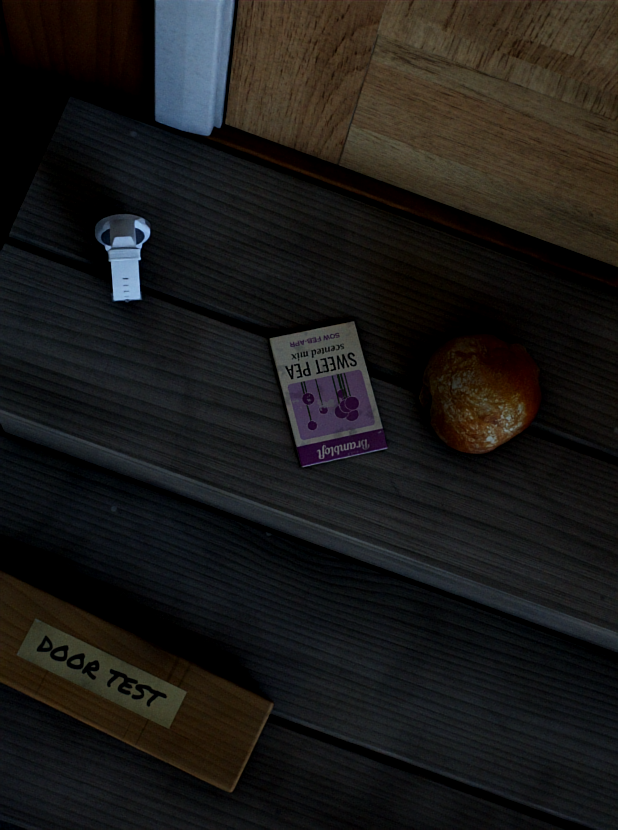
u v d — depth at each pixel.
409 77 1.059
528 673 1.337
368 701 1.315
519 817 1.304
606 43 0.940
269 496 1.169
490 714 1.324
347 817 1.287
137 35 1.136
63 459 1.340
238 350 1.197
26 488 1.330
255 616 1.323
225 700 1.264
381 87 1.087
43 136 1.396
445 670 1.330
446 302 1.228
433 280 1.231
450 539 1.177
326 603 1.333
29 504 1.327
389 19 0.998
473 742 1.316
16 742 1.273
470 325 1.225
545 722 1.328
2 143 1.447
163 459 1.168
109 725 1.249
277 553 1.340
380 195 1.246
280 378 1.191
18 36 1.209
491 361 1.159
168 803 1.274
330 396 1.192
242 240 1.222
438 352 1.178
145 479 1.324
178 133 1.243
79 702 1.251
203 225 1.221
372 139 1.172
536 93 1.020
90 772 1.274
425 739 1.312
